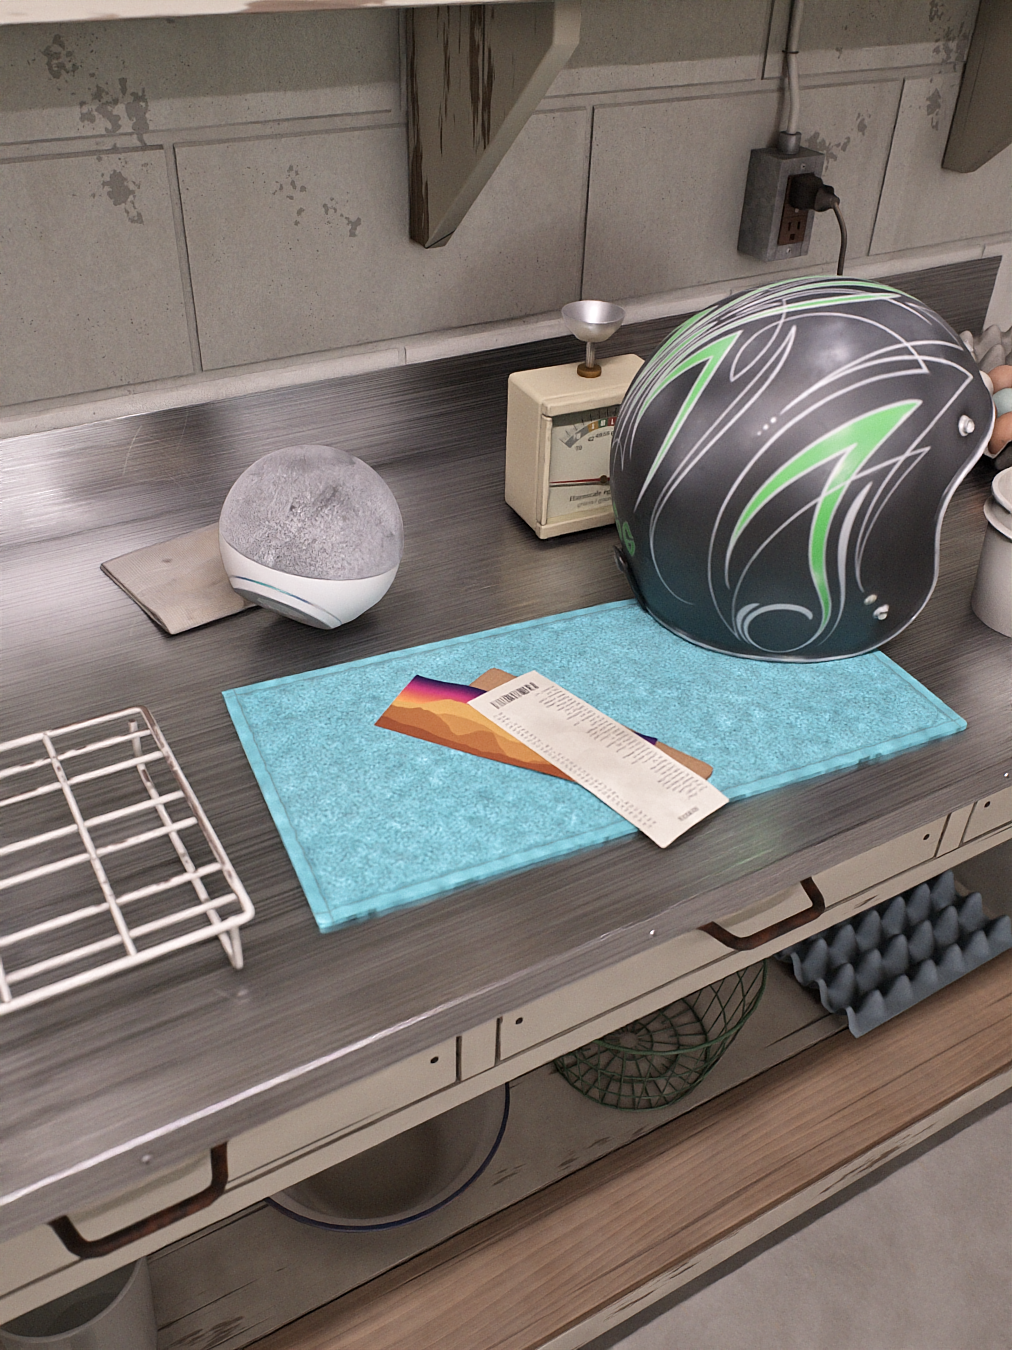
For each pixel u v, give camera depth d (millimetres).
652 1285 1236
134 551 1026
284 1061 622
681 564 868
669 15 1091
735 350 818
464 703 861
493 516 1108
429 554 1049
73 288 956
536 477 1041
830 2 1168
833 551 825
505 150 928
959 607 1000
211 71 923
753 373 804
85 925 694
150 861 737
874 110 1268
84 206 928
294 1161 787
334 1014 647
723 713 867
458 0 728
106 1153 578
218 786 795
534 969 676
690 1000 1499
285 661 913
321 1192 1275
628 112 1123
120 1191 711
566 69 1068
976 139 1307
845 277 858
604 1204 1276
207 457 1089
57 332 968
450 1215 1262
